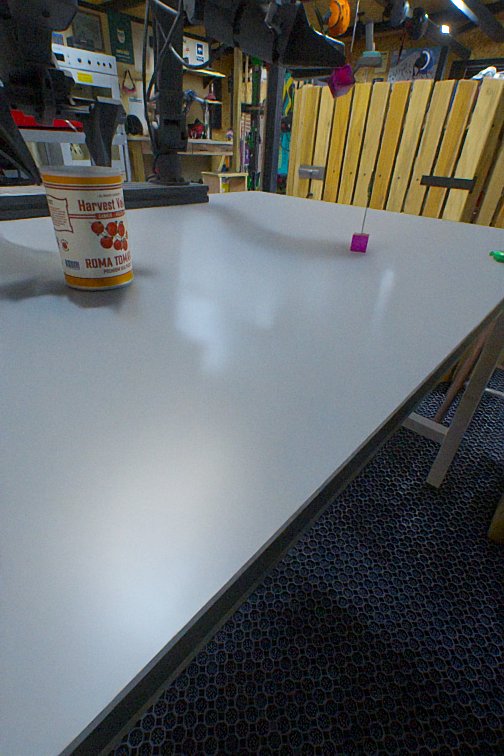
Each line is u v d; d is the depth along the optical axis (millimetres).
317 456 198
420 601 898
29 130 2088
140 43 4381
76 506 164
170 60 757
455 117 1138
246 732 684
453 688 755
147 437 204
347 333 331
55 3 308
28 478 176
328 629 836
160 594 134
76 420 213
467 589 929
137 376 255
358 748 680
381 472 1250
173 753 652
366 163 1353
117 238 377
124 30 4202
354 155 1370
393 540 1035
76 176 332
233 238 629
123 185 857
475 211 1311
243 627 831
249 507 168
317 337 321
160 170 899
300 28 476
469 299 424
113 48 4189
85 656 117
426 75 6305
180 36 737
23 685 111
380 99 1248
